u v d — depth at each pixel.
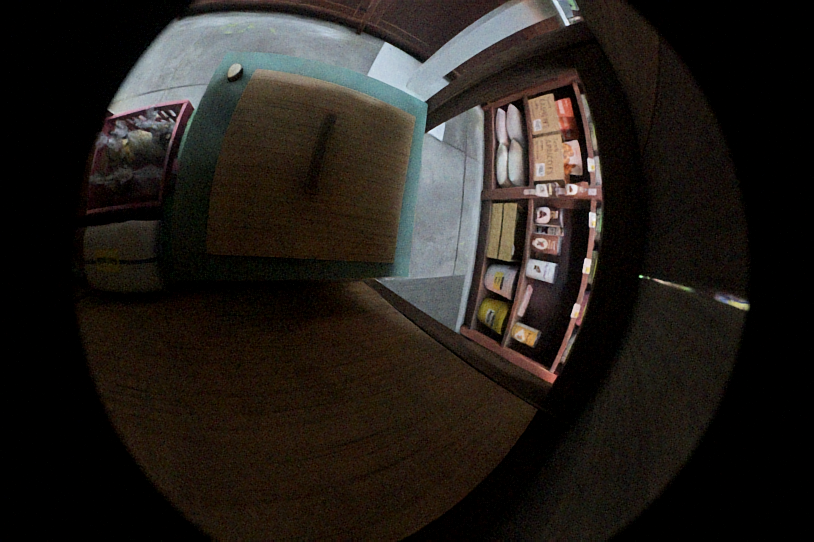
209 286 0.331
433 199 0.977
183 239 0.132
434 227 1.020
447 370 0.237
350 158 0.267
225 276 0.188
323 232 0.271
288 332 0.265
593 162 0.532
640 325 0.059
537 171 0.840
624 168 0.081
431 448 0.112
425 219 0.972
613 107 0.066
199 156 0.120
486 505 0.063
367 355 0.254
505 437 0.116
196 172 0.124
